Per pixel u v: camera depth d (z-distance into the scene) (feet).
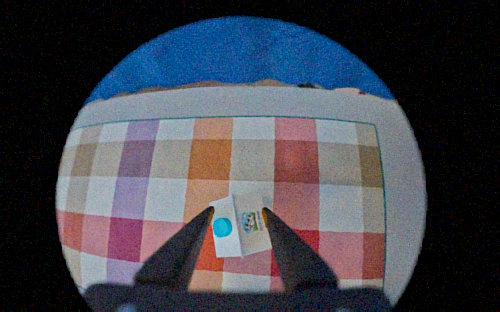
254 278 0.797
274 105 0.933
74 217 0.926
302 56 0.744
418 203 0.783
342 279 0.763
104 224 0.900
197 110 0.966
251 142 0.905
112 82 0.929
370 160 0.840
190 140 0.935
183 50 0.764
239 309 0.171
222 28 0.622
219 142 0.919
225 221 0.507
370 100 0.898
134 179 0.926
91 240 0.892
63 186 0.973
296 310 0.169
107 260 0.866
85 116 1.057
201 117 0.953
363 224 0.794
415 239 0.755
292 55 0.751
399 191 0.804
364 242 0.781
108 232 0.890
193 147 0.926
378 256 0.763
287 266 0.269
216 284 0.806
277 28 0.628
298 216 0.826
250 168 0.883
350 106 0.899
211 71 0.917
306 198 0.837
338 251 0.785
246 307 0.174
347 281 0.759
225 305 0.175
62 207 0.949
